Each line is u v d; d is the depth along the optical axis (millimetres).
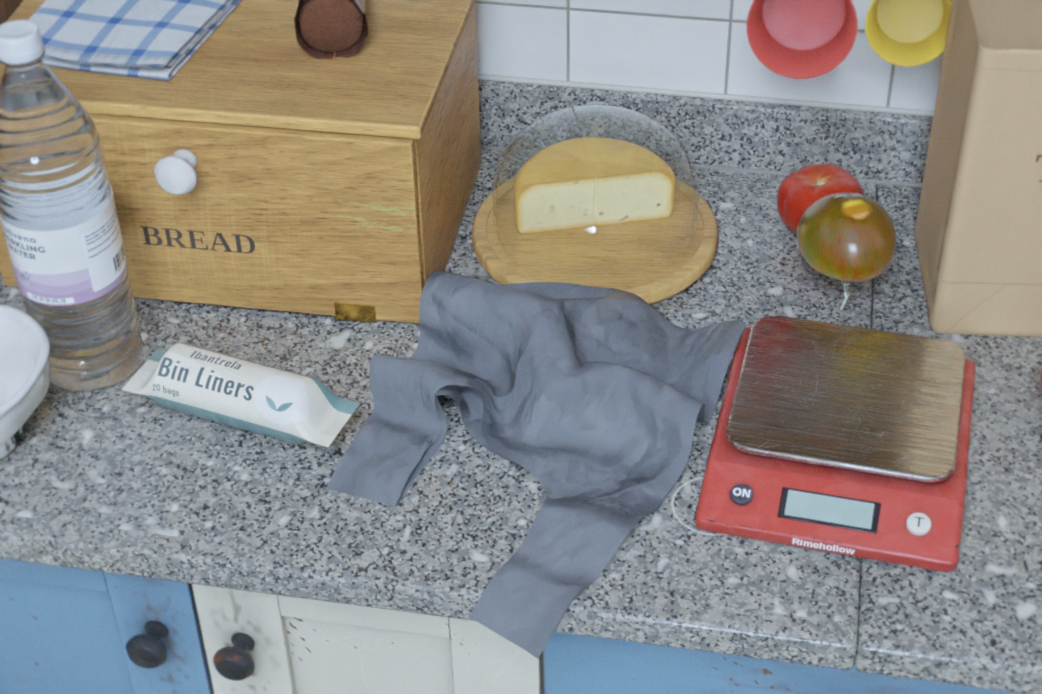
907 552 1197
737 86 1571
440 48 1398
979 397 1350
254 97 1342
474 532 1243
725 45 1546
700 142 1599
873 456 1241
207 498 1275
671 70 1573
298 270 1410
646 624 1179
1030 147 1292
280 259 1405
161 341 1423
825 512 1220
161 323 1442
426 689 1357
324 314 1436
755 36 1458
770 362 1326
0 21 1542
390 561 1221
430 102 1335
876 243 1362
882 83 1541
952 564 1191
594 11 1549
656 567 1213
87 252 1290
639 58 1571
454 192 1501
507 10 1565
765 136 1582
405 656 1335
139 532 1248
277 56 1392
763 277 1478
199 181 1368
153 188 1380
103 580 1333
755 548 1226
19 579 1352
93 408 1358
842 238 1364
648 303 1440
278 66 1380
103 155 1368
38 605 1382
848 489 1231
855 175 1590
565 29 1567
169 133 1342
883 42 1445
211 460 1308
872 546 1202
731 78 1567
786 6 1471
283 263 1408
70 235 1273
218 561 1226
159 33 1389
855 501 1223
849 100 1558
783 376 1313
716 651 1184
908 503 1220
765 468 1247
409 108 1325
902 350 1335
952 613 1174
